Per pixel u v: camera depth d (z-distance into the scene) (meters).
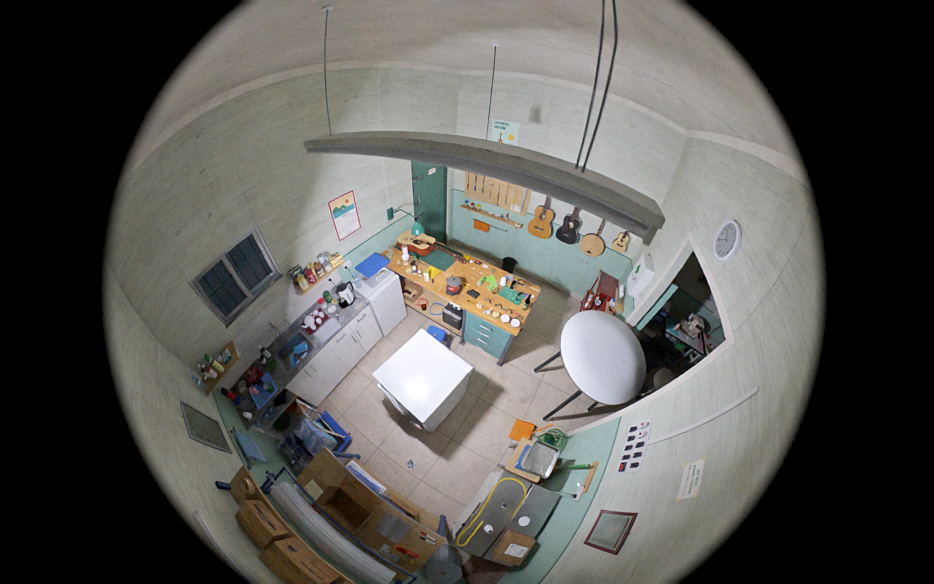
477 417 2.316
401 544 0.821
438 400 1.643
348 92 1.302
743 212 0.483
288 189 1.375
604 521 0.587
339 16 0.292
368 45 0.775
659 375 2.037
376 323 2.618
